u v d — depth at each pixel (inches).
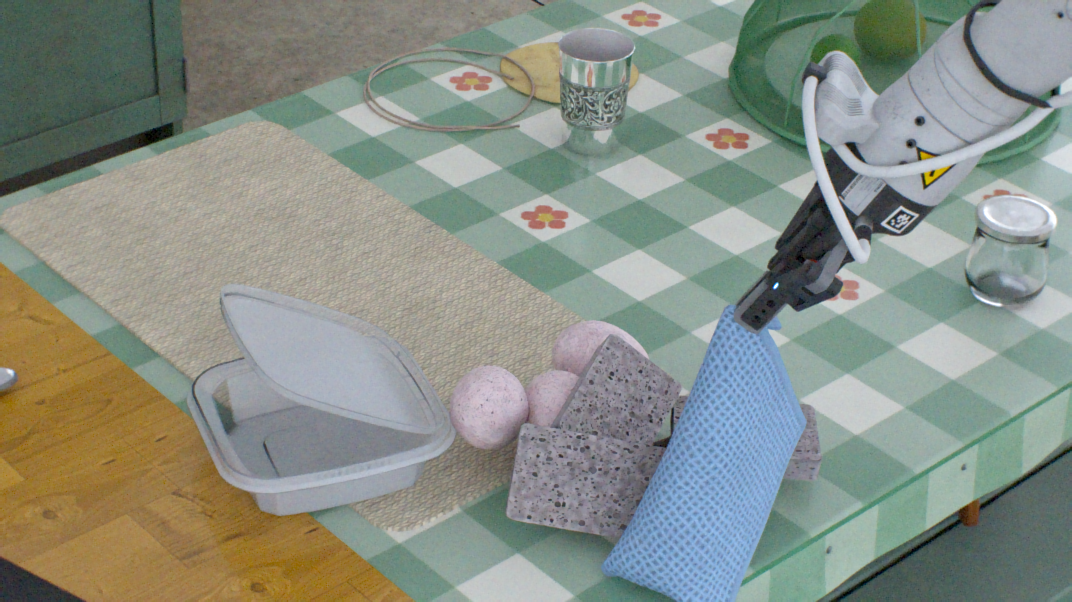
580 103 78.67
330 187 77.12
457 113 82.44
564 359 65.74
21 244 73.33
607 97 78.49
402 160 79.21
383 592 58.79
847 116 51.48
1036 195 78.69
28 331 68.81
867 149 52.44
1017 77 50.25
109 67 128.52
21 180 131.72
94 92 128.58
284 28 154.64
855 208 52.86
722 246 74.89
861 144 52.59
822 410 66.85
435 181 77.99
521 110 82.61
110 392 66.17
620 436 62.15
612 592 59.25
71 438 64.13
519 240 74.74
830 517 62.38
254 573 59.26
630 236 75.23
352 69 149.59
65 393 66.04
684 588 58.37
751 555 60.01
